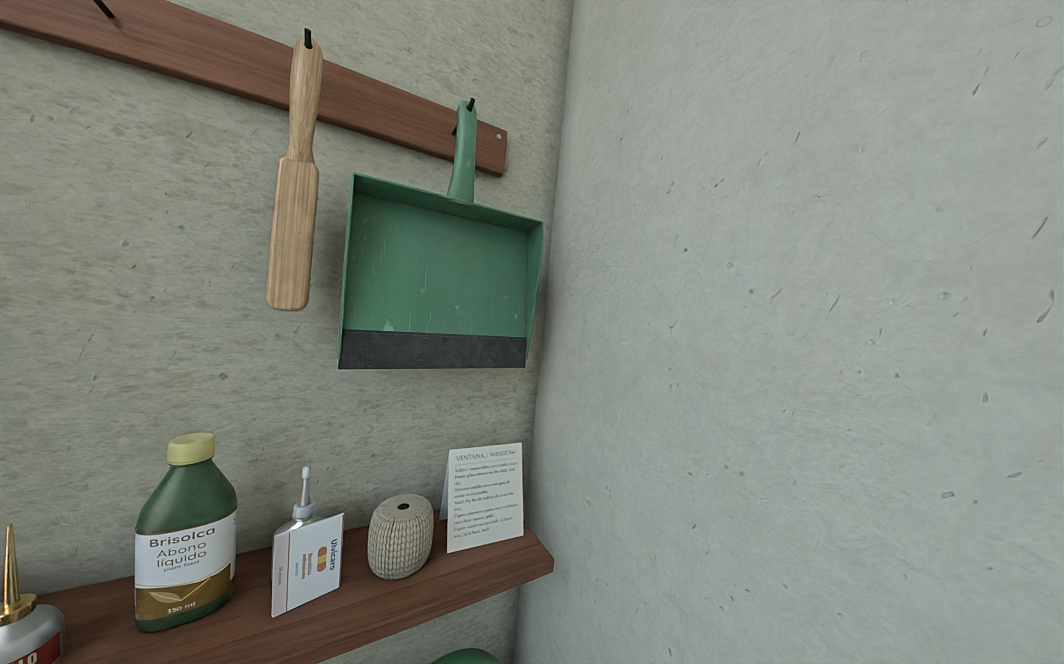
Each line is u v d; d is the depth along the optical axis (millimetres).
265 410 394
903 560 200
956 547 183
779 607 255
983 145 182
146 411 339
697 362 331
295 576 325
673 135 373
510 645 610
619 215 441
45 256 294
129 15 297
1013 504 167
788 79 273
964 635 177
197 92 340
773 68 284
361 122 408
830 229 243
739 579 283
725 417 303
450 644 545
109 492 328
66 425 309
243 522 389
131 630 284
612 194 456
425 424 497
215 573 309
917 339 202
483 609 574
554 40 561
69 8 276
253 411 388
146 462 341
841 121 241
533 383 593
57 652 249
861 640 214
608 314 448
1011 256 173
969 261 185
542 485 564
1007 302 173
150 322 336
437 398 504
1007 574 167
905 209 209
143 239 328
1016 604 164
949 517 186
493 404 555
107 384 322
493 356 458
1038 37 167
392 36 433
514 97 532
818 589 235
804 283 256
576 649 461
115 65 306
